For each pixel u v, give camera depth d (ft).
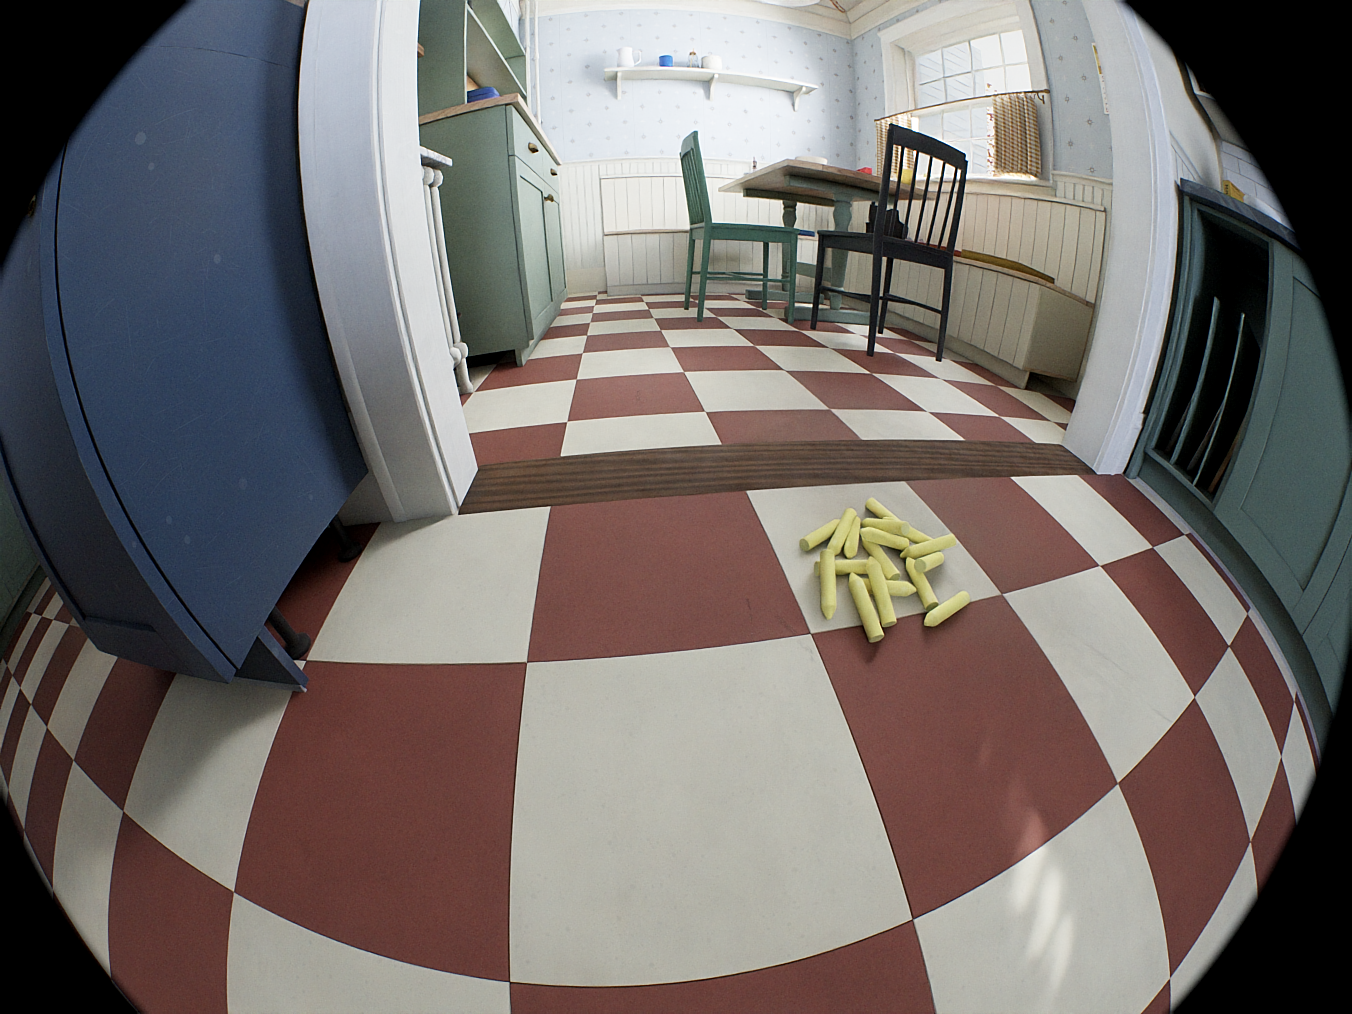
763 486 2.173
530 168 3.581
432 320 1.748
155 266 0.433
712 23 5.275
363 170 1.018
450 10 1.594
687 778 1.046
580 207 8.396
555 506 2.098
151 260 0.408
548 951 0.663
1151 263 1.195
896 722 1.115
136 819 0.492
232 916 0.455
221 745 0.931
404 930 0.642
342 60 0.634
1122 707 0.908
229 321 0.824
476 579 1.693
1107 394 2.088
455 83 2.233
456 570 1.738
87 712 0.690
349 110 0.819
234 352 0.880
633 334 5.194
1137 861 0.433
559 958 0.650
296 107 0.723
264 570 1.077
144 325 0.466
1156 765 0.654
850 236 4.091
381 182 1.103
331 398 1.498
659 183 8.153
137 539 0.537
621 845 0.899
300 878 0.668
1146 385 1.797
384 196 1.154
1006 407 3.396
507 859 0.852
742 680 1.293
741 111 7.004
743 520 1.959
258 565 1.049
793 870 0.815
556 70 5.972
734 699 1.240
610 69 5.731
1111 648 1.132
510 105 2.521
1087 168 2.194
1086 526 1.815
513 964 0.624
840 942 0.639
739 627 1.467
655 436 2.686
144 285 0.417
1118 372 1.913
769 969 0.613
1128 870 0.433
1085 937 0.352
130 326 0.413
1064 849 0.624
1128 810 0.598
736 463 2.355
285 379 1.177
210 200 0.542
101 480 0.402
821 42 5.443
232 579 0.915
